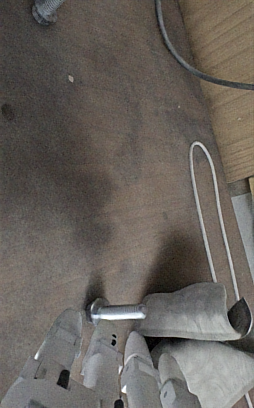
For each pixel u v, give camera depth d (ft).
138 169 1.085
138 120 1.150
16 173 0.727
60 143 0.847
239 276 1.502
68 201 0.824
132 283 0.937
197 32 1.659
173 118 1.354
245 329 0.859
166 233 1.126
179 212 1.223
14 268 0.673
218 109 1.640
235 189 1.699
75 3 1.026
